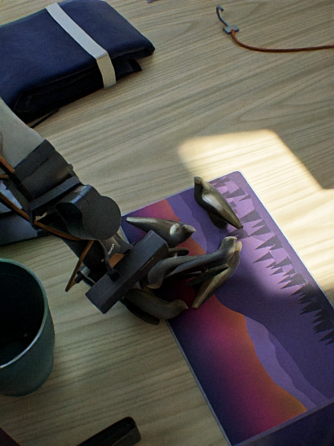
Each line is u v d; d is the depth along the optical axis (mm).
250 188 1102
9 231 1064
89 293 781
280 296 965
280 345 915
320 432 193
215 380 892
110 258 833
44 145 790
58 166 802
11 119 772
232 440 834
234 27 1387
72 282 861
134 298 939
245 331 935
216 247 1033
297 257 1006
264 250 1020
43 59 1257
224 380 890
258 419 848
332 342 908
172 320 959
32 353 786
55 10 1381
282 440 193
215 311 961
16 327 962
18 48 1277
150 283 926
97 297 776
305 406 852
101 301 772
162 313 934
